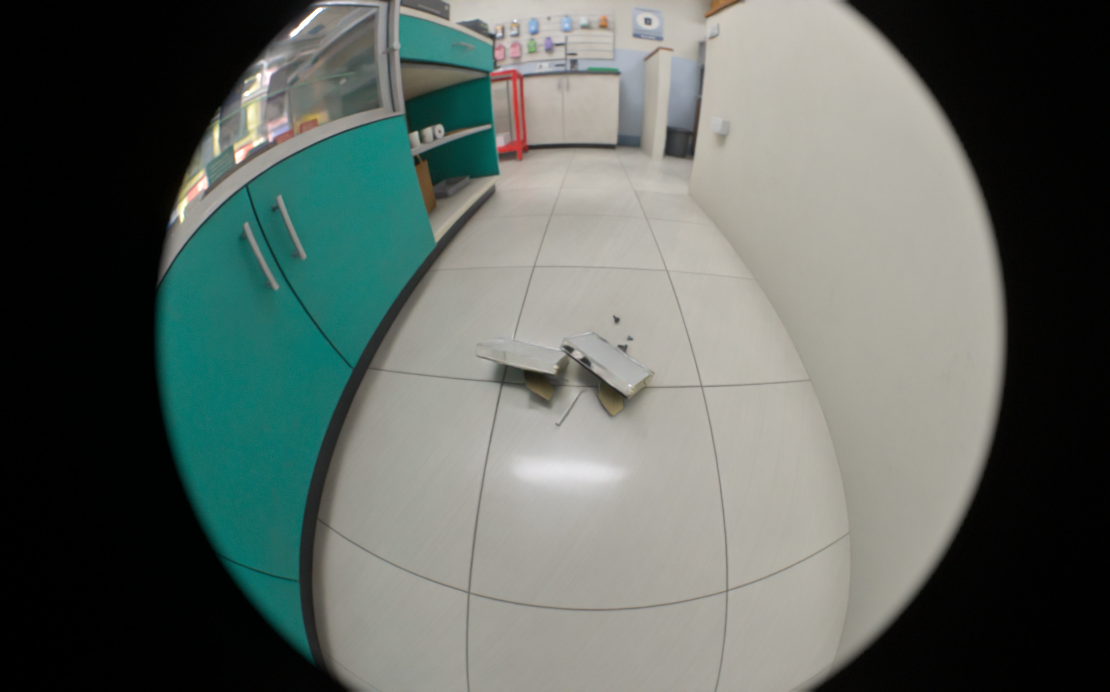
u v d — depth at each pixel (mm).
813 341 490
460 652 154
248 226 118
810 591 172
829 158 329
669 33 1393
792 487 335
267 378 196
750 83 502
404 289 668
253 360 168
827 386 427
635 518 340
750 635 152
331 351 354
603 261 796
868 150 200
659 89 1543
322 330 330
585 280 731
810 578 194
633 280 732
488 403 478
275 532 110
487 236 932
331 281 345
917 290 172
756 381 502
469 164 1189
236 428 111
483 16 1204
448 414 458
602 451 420
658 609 230
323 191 273
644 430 444
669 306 660
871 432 267
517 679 129
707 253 855
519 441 430
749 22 294
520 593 254
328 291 340
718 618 198
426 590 229
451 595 233
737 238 860
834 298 413
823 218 412
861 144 212
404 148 471
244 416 134
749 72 474
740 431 429
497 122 2050
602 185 1349
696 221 1048
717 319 630
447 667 119
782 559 245
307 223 257
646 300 675
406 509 324
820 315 464
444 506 340
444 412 460
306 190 231
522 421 456
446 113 943
